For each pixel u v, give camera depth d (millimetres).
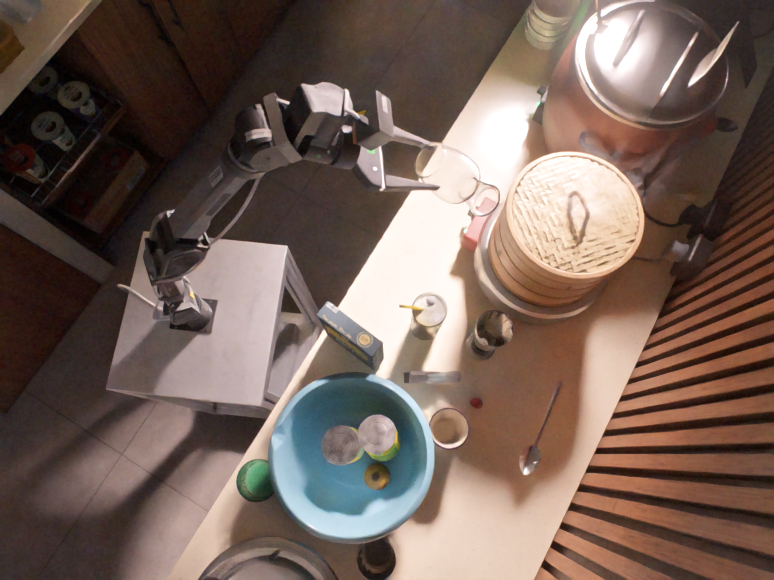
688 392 933
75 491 2008
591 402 1232
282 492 1054
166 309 1241
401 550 1150
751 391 769
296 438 1169
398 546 1152
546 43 1418
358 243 2268
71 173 1833
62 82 1921
